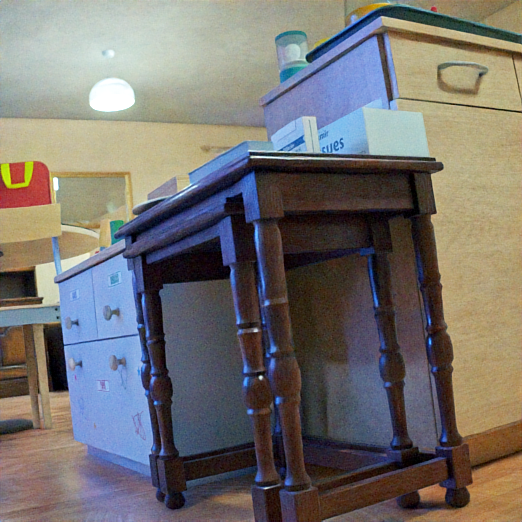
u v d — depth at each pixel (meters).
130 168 6.129
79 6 3.935
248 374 0.869
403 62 1.139
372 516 0.947
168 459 1.132
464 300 1.117
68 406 3.525
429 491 1.035
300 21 4.529
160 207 1.060
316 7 4.341
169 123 6.391
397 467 0.959
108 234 2.760
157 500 1.208
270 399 0.868
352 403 1.254
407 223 1.107
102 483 1.413
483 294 1.142
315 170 0.889
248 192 0.853
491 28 1.288
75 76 4.984
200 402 1.330
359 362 1.232
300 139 0.911
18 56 4.493
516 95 1.280
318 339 1.341
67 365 1.850
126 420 1.444
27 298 5.017
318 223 0.958
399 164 0.937
